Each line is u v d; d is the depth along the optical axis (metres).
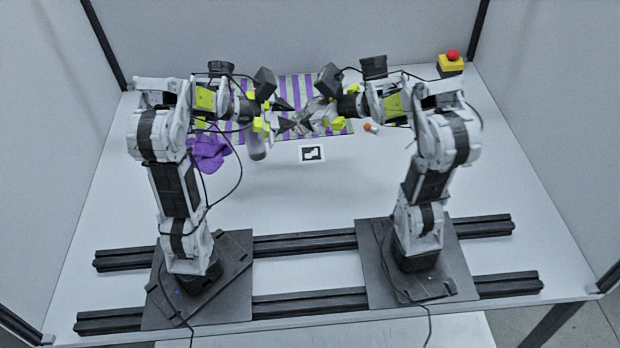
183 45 1.383
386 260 0.933
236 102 0.995
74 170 1.121
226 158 1.241
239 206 1.123
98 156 1.261
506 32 1.240
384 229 0.986
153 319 0.881
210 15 1.314
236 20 1.332
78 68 1.190
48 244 0.981
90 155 1.214
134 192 1.173
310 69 1.488
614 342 1.687
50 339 0.894
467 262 0.983
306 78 1.470
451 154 0.616
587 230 0.959
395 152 1.224
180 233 0.787
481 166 1.173
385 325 1.547
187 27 1.338
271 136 1.000
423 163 0.693
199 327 0.913
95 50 1.303
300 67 1.479
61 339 0.911
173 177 0.744
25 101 0.944
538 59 1.091
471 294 0.883
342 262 0.999
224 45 1.394
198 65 1.443
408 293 0.881
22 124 0.926
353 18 1.356
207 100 0.824
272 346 1.518
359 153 1.228
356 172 1.181
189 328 0.851
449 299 0.878
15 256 0.867
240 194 1.149
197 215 0.798
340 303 0.890
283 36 1.385
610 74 0.848
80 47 1.211
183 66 1.441
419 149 0.672
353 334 1.531
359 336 1.526
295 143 1.268
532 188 1.114
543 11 1.051
